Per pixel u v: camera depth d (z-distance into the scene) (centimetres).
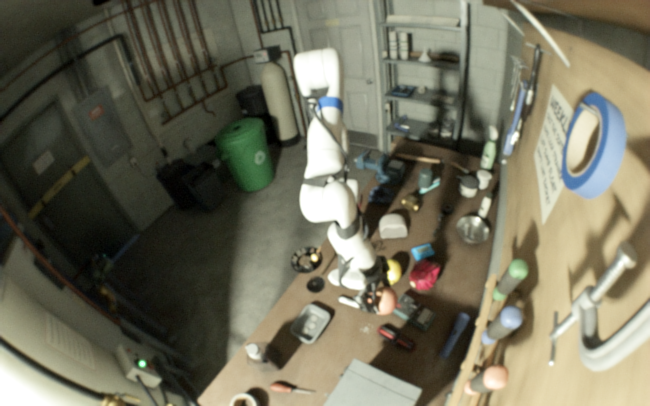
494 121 203.1
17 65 75.0
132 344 121.6
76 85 150.6
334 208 43.6
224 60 300.8
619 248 8.4
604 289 9.7
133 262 240.9
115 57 176.7
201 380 144.3
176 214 291.0
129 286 215.6
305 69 49.2
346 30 226.5
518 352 27.2
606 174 12.1
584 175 14.8
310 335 80.4
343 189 43.8
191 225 270.1
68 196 183.0
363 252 51.0
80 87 155.7
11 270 46.4
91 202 211.4
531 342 24.5
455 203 112.8
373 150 317.8
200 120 306.5
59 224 177.3
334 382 67.7
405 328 76.7
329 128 46.6
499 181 118.3
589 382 8.8
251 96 315.7
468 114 216.5
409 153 148.3
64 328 51.7
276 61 303.7
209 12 246.9
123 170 234.4
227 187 311.8
